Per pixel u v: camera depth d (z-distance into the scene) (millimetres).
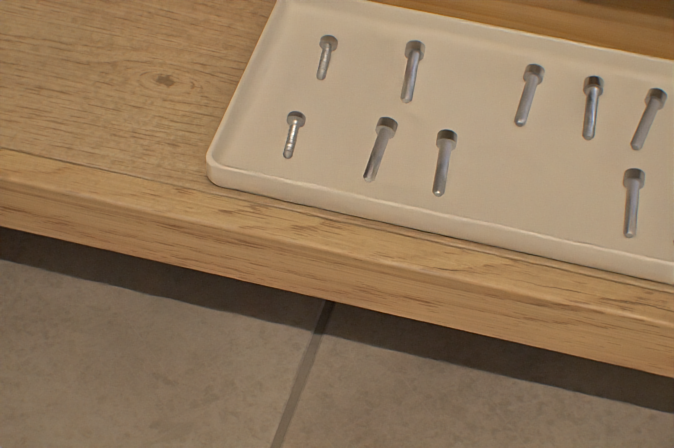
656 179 879
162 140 901
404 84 914
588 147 893
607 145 894
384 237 861
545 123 903
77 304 950
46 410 907
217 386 916
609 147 893
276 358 928
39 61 936
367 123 903
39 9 962
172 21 956
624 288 841
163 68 933
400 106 911
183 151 896
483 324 864
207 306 949
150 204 874
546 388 916
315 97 915
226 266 887
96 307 948
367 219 868
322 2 949
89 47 943
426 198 871
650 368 854
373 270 858
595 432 899
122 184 882
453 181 878
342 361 926
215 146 877
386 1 960
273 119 905
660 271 835
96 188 881
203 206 873
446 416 905
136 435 897
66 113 913
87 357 928
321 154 890
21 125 907
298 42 940
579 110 909
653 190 875
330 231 863
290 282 882
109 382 918
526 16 941
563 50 927
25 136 903
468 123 903
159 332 938
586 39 941
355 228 865
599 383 918
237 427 900
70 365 925
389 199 871
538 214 865
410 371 922
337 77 924
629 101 913
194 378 919
